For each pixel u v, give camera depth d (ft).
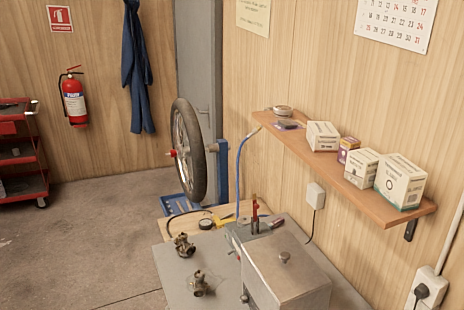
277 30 4.654
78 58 8.644
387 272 3.629
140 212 9.175
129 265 7.470
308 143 3.628
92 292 6.655
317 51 3.964
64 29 8.169
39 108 8.590
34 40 7.908
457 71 2.535
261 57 5.203
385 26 3.015
